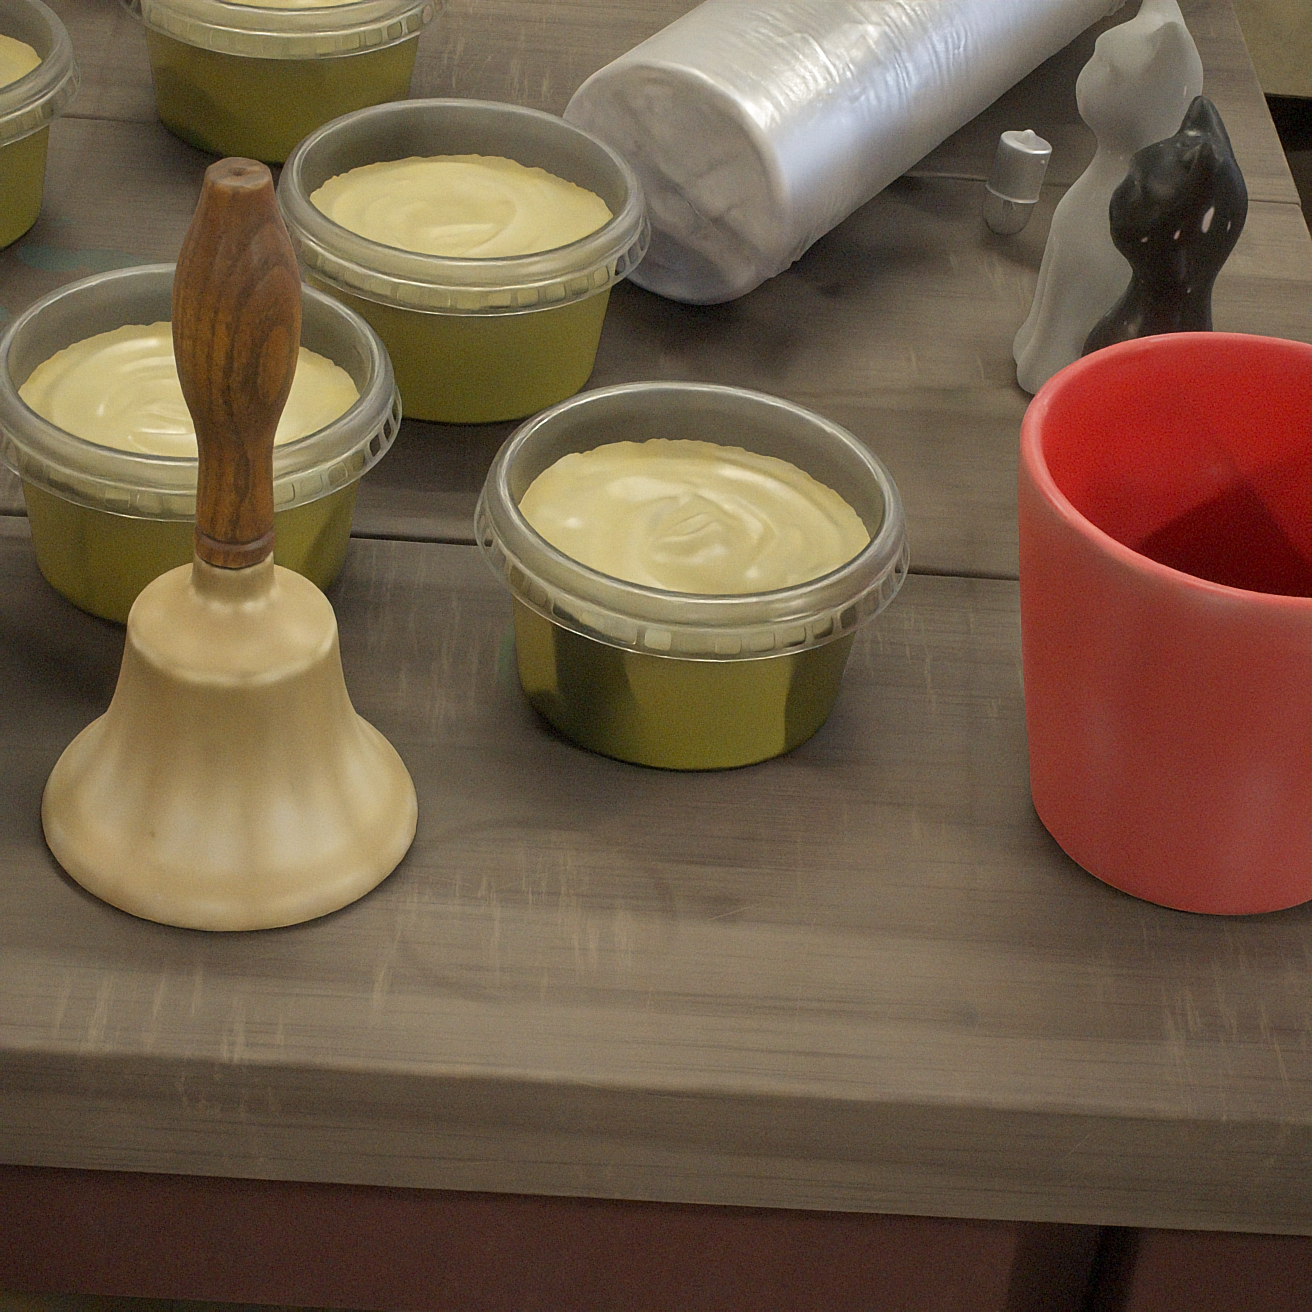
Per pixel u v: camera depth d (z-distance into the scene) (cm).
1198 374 73.0
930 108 93.7
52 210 93.1
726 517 75.7
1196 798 68.6
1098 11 103.6
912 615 80.1
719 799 73.6
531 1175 67.5
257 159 96.0
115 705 69.4
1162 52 82.5
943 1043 67.6
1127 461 73.4
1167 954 70.4
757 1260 75.8
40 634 76.5
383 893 70.0
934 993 68.8
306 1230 75.2
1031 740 72.3
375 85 95.7
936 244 95.6
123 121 98.2
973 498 84.6
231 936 68.5
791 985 68.7
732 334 90.4
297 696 67.8
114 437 76.1
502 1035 66.7
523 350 83.8
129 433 76.4
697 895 70.8
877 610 80.1
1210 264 78.7
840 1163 67.3
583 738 74.2
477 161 88.9
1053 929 70.8
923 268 94.4
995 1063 67.2
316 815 69.0
